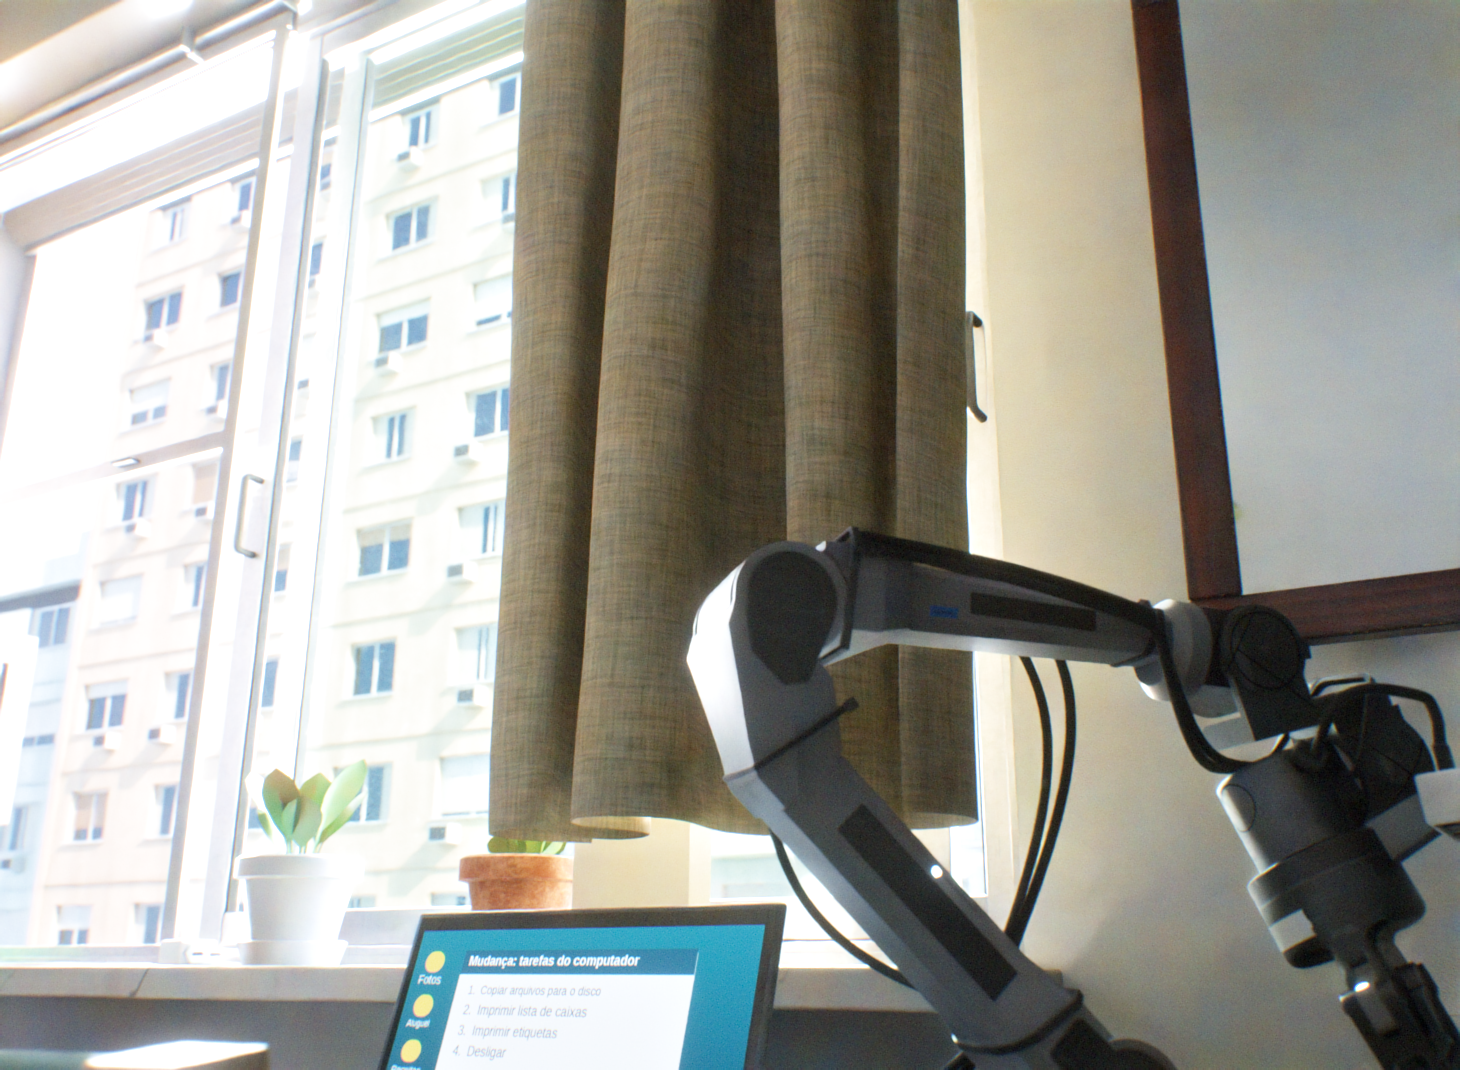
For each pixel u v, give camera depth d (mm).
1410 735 779
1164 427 1162
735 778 701
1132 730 1109
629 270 1082
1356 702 784
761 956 916
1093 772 1116
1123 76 1271
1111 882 1086
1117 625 756
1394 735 778
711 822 1014
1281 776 752
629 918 991
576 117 1210
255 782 1440
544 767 1027
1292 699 767
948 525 994
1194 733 753
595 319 1195
